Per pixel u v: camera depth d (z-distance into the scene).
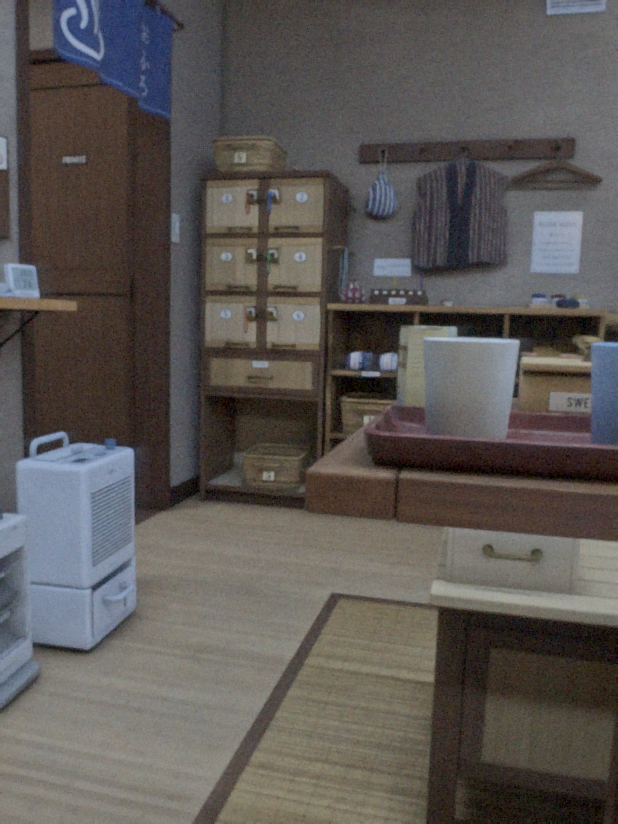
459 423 0.452
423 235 3.098
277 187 2.897
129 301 2.923
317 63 3.195
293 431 3.419
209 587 2.136
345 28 3.144
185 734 1.368
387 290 3.007
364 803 1.181
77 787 1.199
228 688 1.547
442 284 3.177
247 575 2.247
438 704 1.060
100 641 1.754
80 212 3.247
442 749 1.067
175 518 2.870
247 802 1.177
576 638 0.995
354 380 3.312
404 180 3.162
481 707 1.042
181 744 1.335
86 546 1.647
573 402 0.589
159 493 2.974
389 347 3.252
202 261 3.019
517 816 1.156
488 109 3.036
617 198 2.951
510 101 3.010
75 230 3.265
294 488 3.085
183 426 3.131
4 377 1.941
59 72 3.176
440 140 3.102
